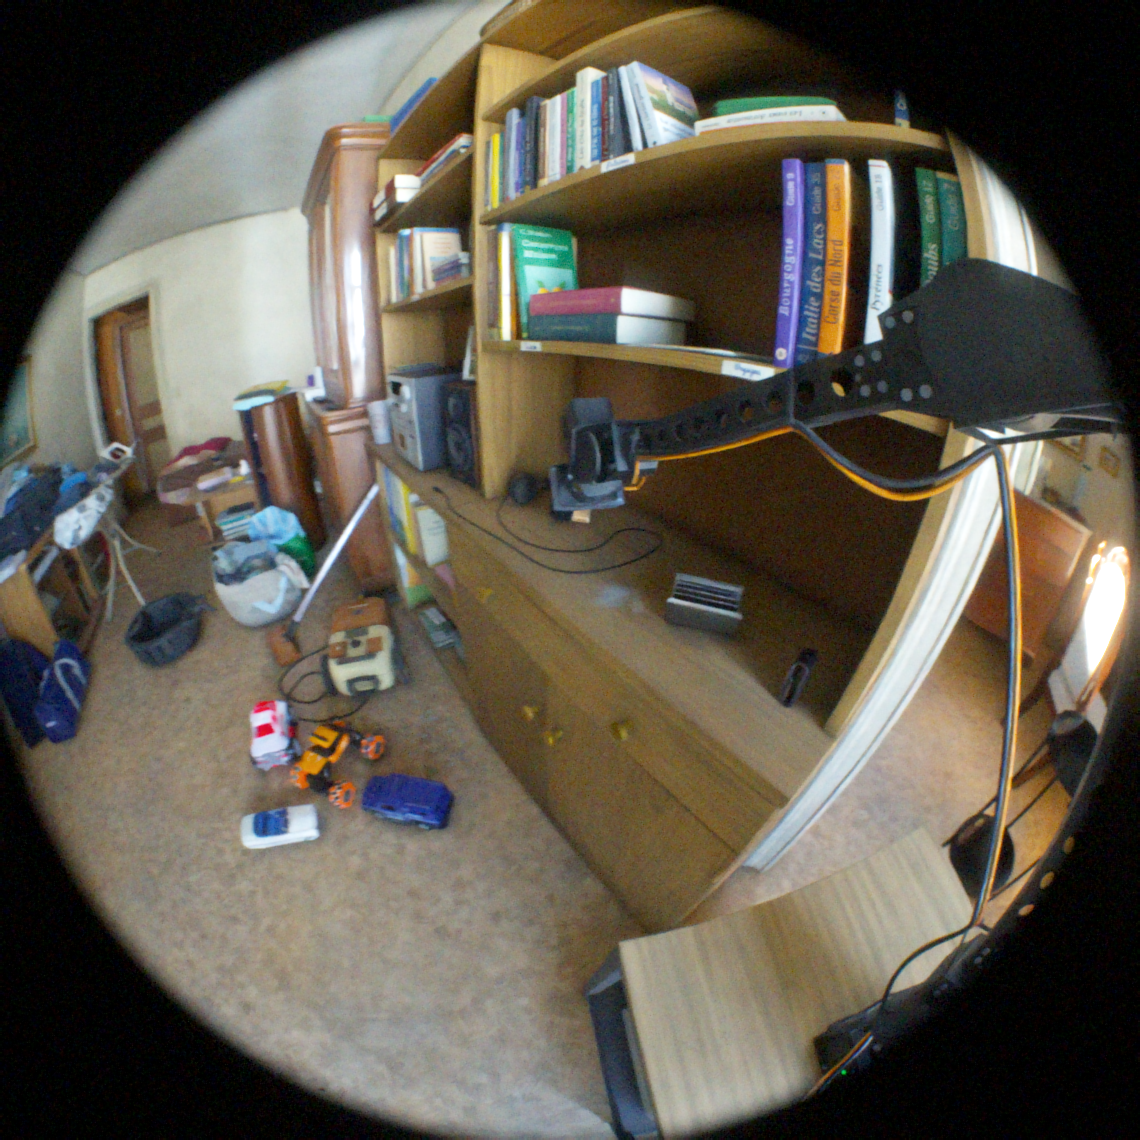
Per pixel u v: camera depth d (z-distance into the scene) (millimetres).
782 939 273
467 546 840
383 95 1255
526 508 911
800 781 357
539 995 652
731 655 523
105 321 2385
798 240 282
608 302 504
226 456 2910
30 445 1182
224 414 3327
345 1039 464
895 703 539
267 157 1540
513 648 802
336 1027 488
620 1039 476
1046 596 1249
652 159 340
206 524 2232
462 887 890
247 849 860
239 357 3176
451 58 805
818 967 236
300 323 3411
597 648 551
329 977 608
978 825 748
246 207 2275
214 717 1254
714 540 769
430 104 648
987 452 146
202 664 1483
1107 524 983
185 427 3099
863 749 602
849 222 240
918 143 128
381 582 2001
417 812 969
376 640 1410
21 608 893
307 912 750
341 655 1323
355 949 695
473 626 971
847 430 501
